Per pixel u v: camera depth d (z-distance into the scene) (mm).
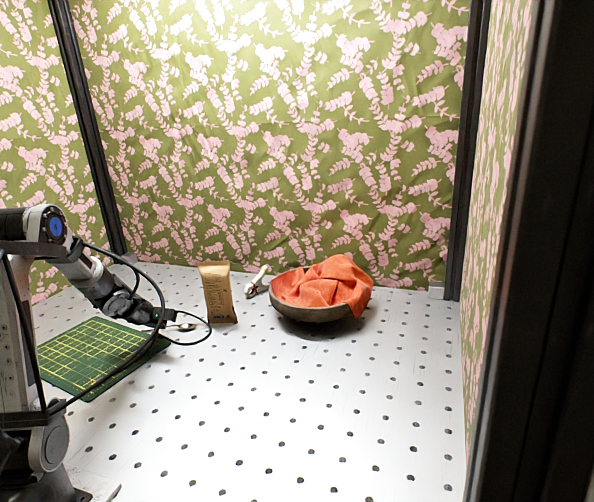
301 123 1042
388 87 938
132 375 828
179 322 1019
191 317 1039
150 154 1245
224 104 1097
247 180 1160
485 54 816
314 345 890
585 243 133
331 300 940
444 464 589
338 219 1107
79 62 1192
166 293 1181
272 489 567
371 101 962
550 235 128
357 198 1066
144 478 596
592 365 139
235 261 1286
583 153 117
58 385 807
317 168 1073
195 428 682
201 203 1247
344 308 900
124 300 743
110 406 745
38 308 1138
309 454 633
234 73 1054
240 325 988
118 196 1356
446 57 875
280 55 996
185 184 1242
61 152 1201
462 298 930
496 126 546
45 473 500
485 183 628
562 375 153
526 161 127
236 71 1050
